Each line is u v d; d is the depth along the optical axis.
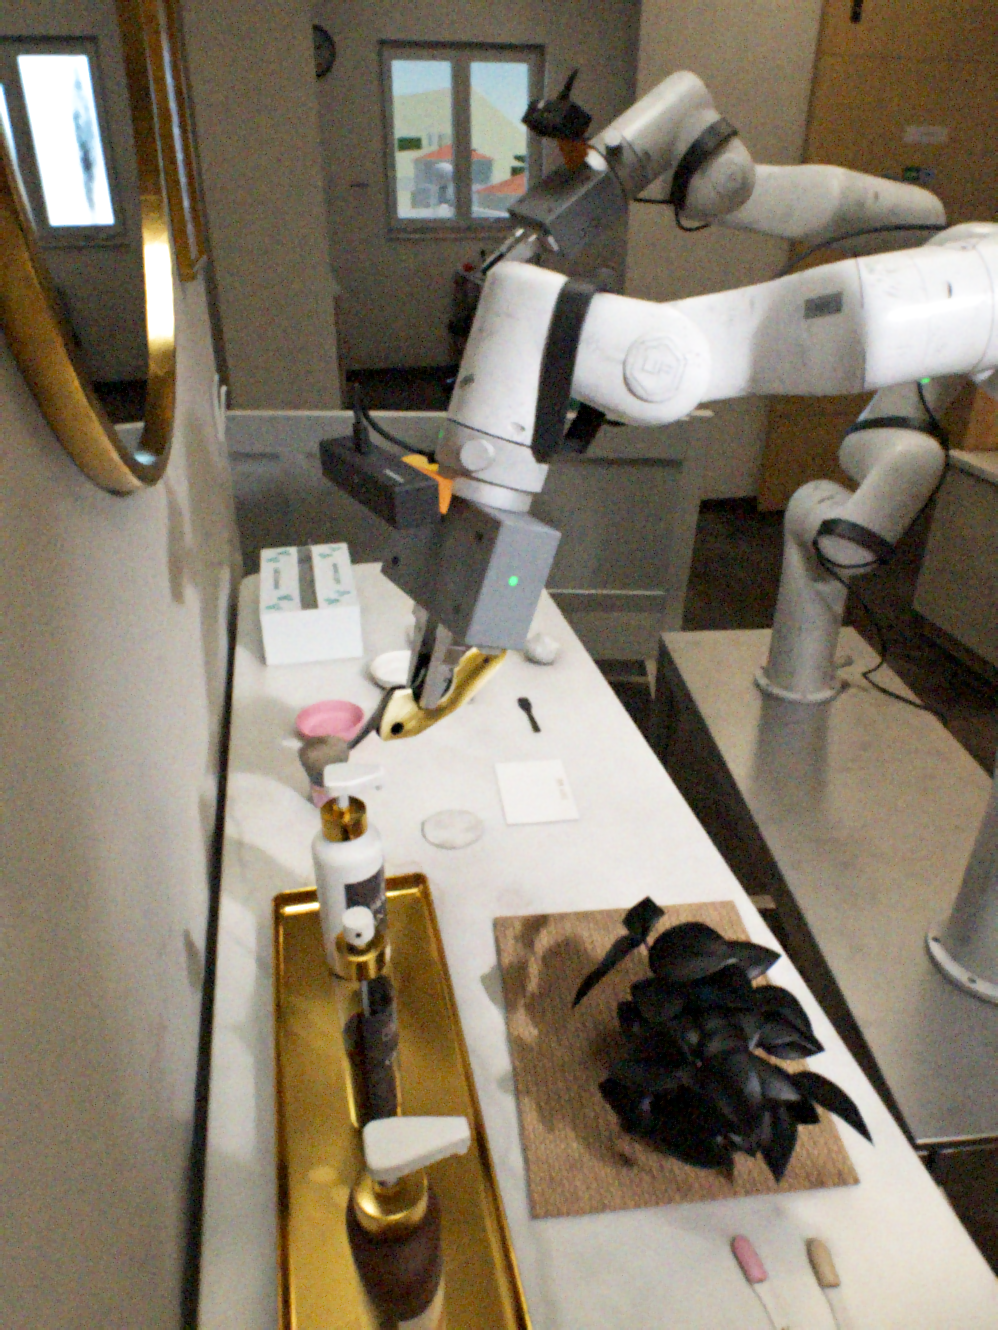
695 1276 0.501
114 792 0.490
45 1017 0.340
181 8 3.286
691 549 2.110
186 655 0.814
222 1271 0.503
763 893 2.055
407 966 0.698
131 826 0.522
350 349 6.949
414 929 0.732
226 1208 0.534
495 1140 0.574
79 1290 0.339
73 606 0.446
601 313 0.545
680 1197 0.538
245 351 3.534
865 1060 0.823
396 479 0.530
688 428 1.920
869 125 3.578
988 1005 0.852
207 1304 0.487
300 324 3.532
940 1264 0.505
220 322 3.827
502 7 6.098
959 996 0.862
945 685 2.885
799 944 0.974
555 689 1.075
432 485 0.526
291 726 1.003
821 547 1.180
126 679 0.551
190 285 1.187
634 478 2.014
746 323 0.636
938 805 1.124
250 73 3.105
